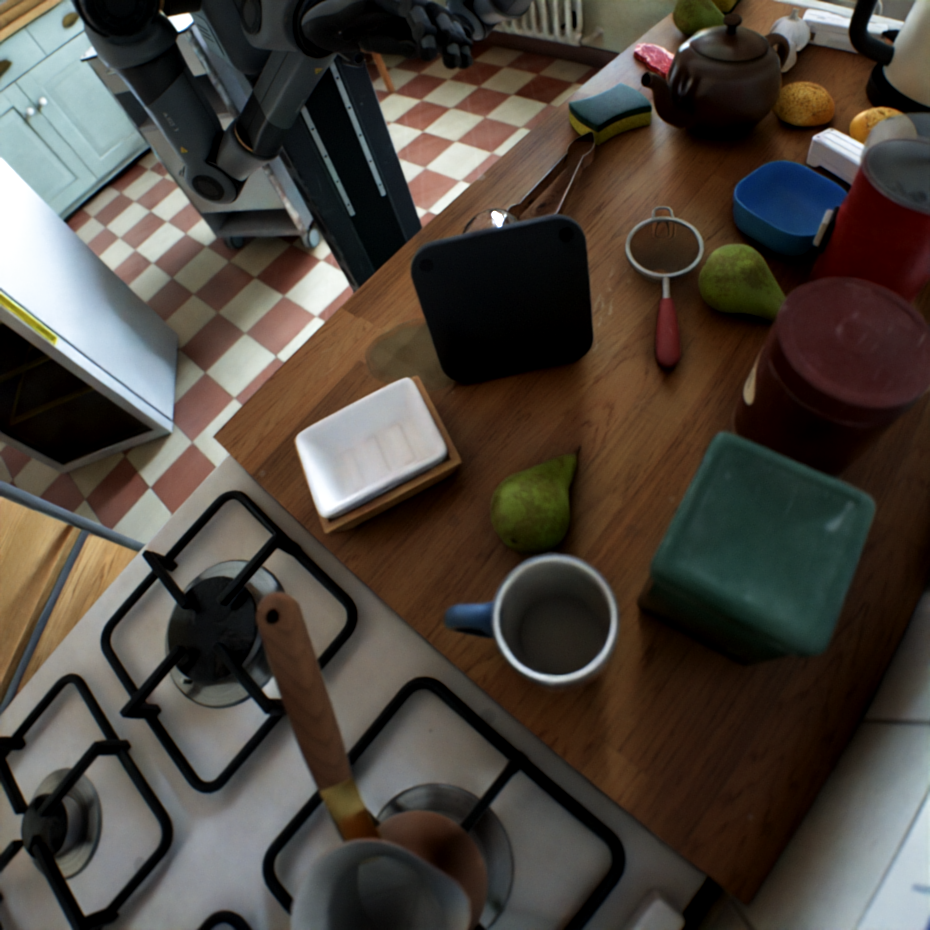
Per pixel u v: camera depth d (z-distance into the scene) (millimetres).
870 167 367
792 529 264
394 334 537
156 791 426
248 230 1965
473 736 405
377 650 450
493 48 2488
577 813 354
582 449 443
